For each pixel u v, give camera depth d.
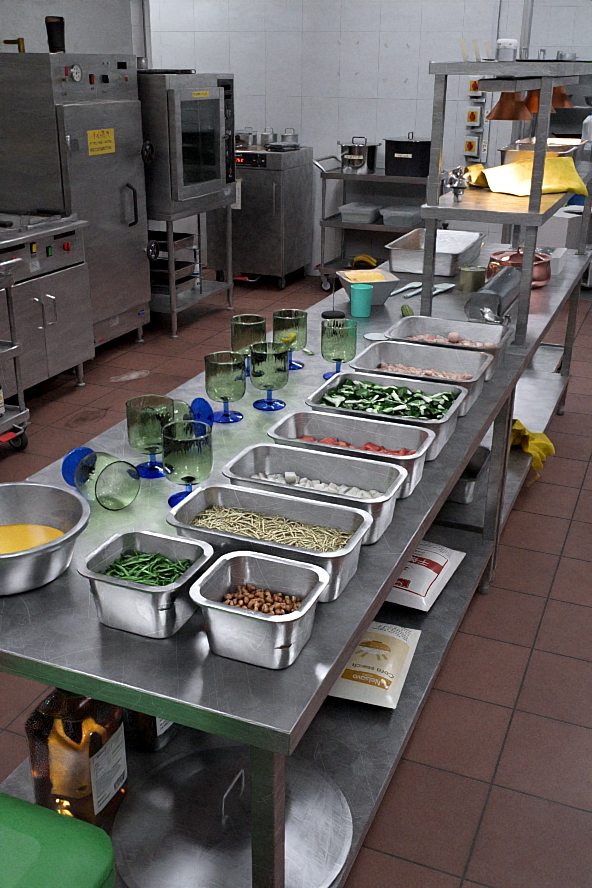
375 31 6.569
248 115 7.151
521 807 2.136
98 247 4.888
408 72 6.583
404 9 6.443
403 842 2.037
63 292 4.467
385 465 1.717
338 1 6.593
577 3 11.199
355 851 1.774
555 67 2.477
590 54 11.341
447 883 1.936
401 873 1.959
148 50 6.191
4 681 2.548
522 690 2.535
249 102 7.110
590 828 2.080
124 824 1.796
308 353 2.702
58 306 4.448
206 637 1.372
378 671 2.170
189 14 7.043
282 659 1.288
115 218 4.992
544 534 3.377
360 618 1.423
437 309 3.212
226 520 1.579
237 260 6.876
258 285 7.073
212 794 1.795
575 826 2.085
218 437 2.100
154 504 1.780
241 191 6.666
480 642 2.743
